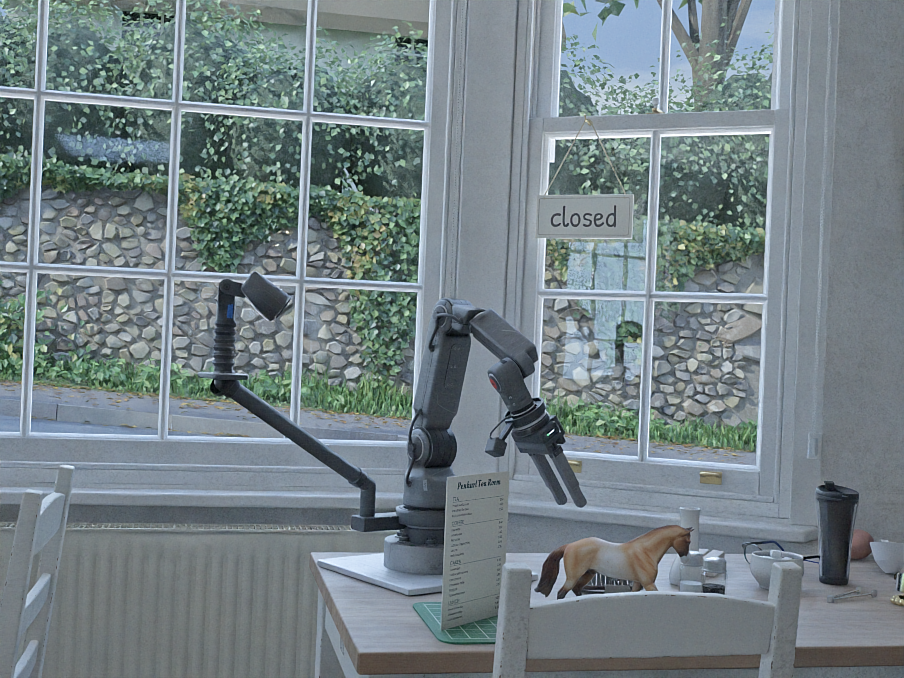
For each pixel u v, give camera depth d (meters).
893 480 2.553
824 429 2.519
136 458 2.702
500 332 1.902
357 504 2.696
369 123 2.820
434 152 2.840
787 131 2.575
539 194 2.791
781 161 2.579
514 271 2.792
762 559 2.015
